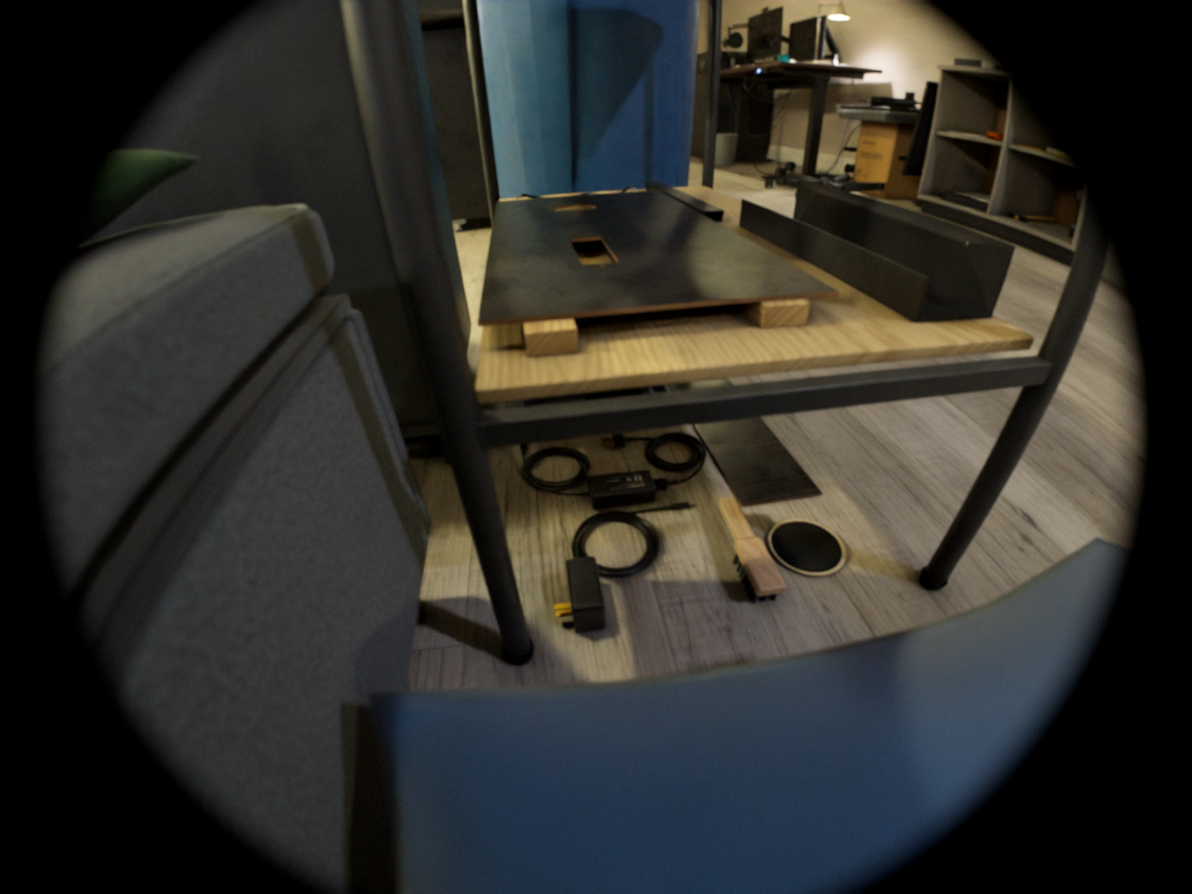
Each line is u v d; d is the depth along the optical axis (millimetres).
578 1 867
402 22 177
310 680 209
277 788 164
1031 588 222
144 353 136
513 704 189
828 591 503
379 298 550
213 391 172
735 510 565
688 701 185
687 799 136
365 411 332
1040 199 1797
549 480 677
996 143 1704
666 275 407
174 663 130
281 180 461
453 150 1876
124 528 141
